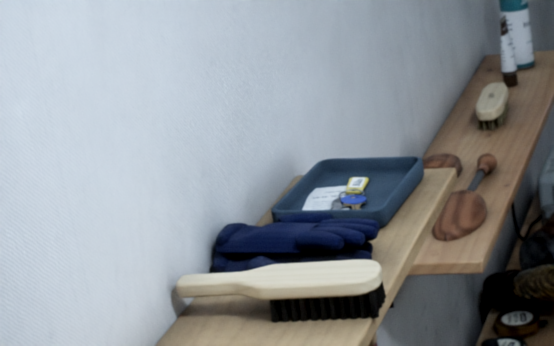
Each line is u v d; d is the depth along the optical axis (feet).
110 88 3.880
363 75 6.218
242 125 4.811
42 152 3.507
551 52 8.610
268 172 5.030
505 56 7.971
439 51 7.624
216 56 4.617
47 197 3.521
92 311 3.720
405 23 6.960
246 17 4.892
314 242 4.271
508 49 7.962
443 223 6.073
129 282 3.937
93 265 3.738
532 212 9.586
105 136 3.839
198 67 4.472
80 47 3.722
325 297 4.043
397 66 6.774
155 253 4.108
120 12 3.958
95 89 3.794
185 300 4.294
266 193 5.001
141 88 4.068
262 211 4.955
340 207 4.806
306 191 5.016
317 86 5.600
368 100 6.274
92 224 3.744
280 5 5.230
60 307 3.557
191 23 4.433
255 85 4.946
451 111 7.788
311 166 5.484
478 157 6.733
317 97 5.593
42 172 3.502
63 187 3.602
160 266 4.136
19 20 3.425
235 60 4.776
